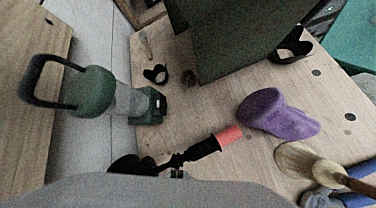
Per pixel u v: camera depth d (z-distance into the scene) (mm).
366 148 145
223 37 119
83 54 200
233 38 126
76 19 204
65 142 136
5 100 90
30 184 90
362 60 203
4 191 77
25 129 96
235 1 82
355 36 216
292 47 207
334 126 163
